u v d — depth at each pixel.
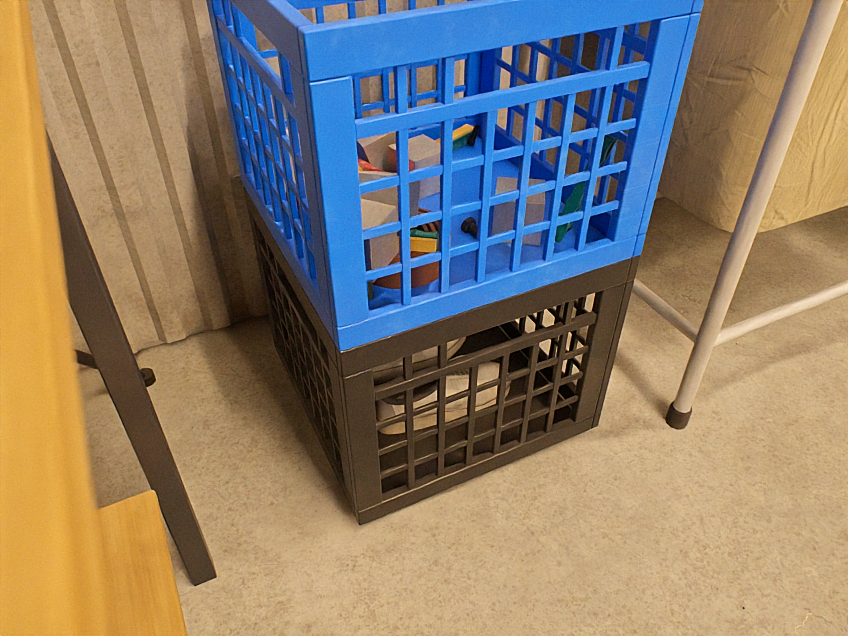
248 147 0.711
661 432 0.866
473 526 0.763
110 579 0.535
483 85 0.849
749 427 0.871
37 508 0.088
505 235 0.589
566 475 0.816
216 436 0.868
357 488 0.705
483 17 0.453
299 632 0.673
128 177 0.822
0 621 0.076
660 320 1.036
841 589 0.702
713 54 0.716
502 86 0.984
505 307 0.639
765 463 0.826
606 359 0.772
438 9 0.438
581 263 0.651
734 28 0.684
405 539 0.751
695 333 0.793
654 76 0.552
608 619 0.680
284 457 0.841
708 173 0.769
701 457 0.834
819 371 0.948
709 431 0.866
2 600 0.078
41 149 0.189
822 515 0.770
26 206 0.147
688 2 0.523
